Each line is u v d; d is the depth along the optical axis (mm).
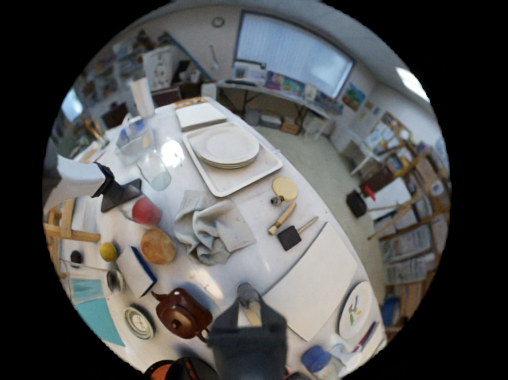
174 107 553
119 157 305
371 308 135
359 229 1176
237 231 253
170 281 173
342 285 199
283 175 379
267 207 307
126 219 210
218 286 192
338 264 234
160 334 88
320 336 120
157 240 168
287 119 1988
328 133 2432
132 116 1419
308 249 254
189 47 782
